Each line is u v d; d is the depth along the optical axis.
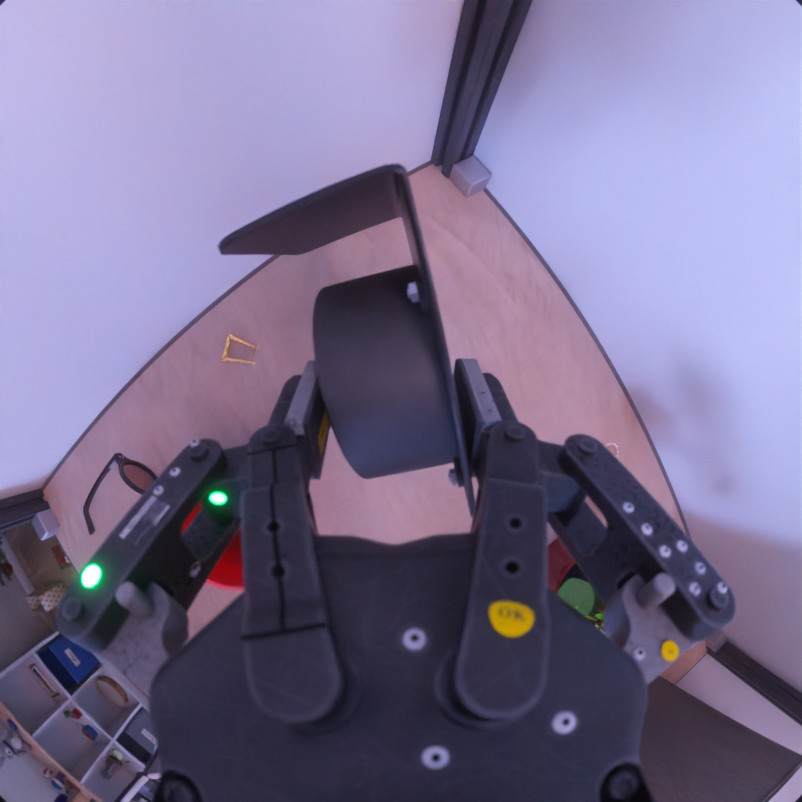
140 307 0.225
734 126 0.081
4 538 1.072
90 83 0.063
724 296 0.155
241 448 0.086
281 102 0.147
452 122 0.244
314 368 0.112
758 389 0.160
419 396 0.094
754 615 0.234
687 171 0.126
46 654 0.880
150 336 0.269
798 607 0.155
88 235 0.132
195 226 0.198
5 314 0.114
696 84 0.082
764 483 0.182
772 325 0.128
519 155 0.240
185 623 0.055
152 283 0.214
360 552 0.059
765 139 0.070
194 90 0.105
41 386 0.187
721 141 0.094
